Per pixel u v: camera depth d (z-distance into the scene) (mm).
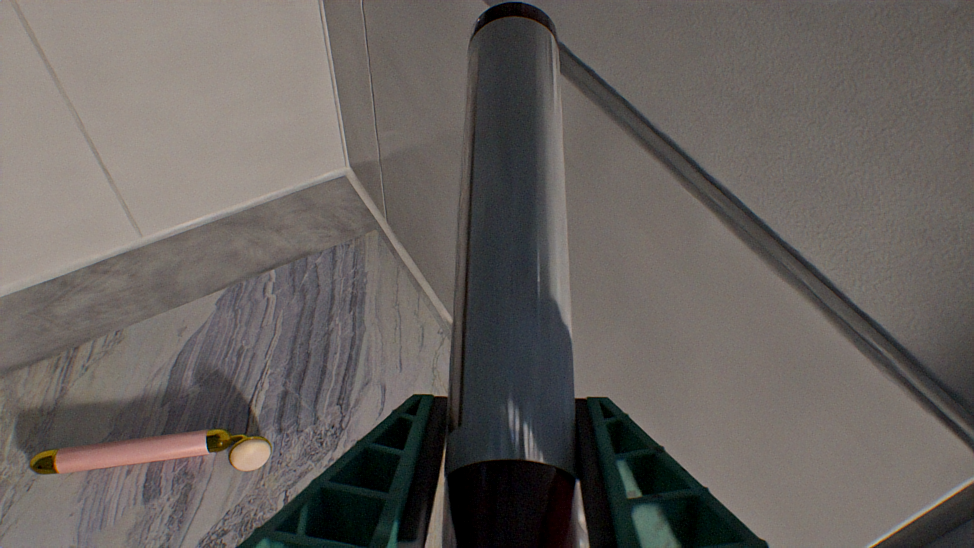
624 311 310
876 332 201
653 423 327
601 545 66
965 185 163
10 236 535
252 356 533
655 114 252
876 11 166
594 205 297
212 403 506
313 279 583
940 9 153
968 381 183
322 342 543
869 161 183
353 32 494
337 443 490
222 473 473
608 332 331
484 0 312
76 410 499
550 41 137
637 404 334
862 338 201
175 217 604
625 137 258
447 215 470
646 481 80
